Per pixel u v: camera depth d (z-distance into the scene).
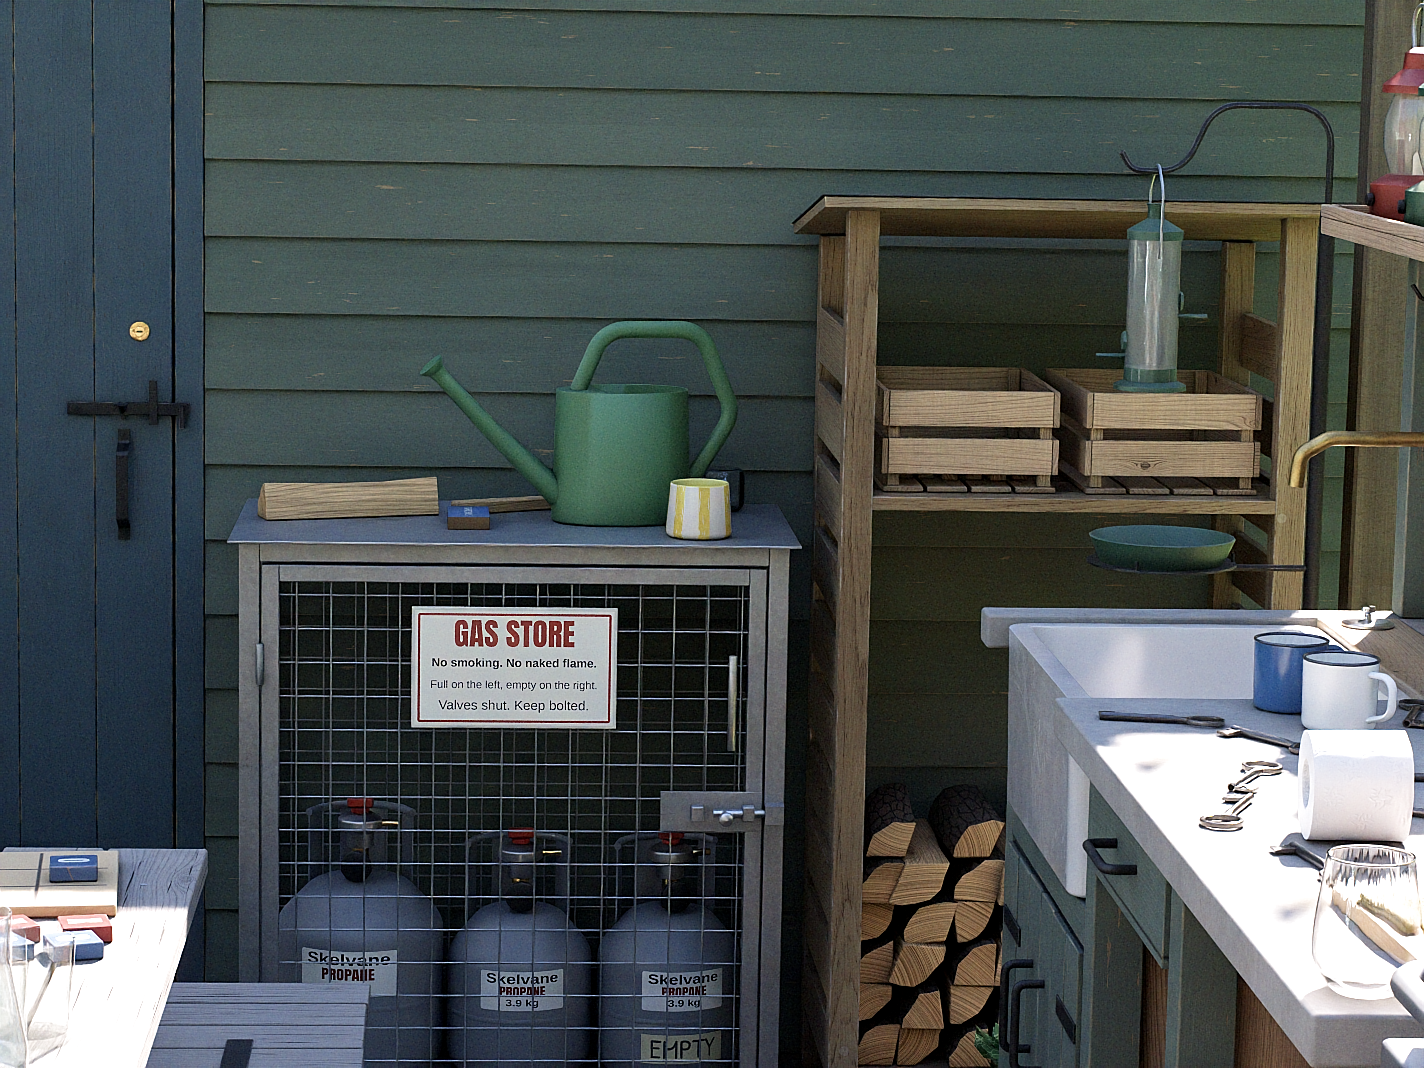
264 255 5.578
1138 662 4.669
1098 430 5.254
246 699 5.218
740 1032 5.338
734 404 5.450
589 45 5.560
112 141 5.533
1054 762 4.279
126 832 5.693
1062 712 4.065
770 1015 5.336
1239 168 5.646
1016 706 4.586
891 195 5.077
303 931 5.393
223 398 5.608
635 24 5.561
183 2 5.508
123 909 3.719
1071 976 4.196
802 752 5.742
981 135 5.617
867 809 5.566
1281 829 3.475
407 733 5.700
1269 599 5.261
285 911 5.456
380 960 5.376
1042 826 4.376
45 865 3.841
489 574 5.213
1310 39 5.629
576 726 5.255
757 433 5.664
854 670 5.226
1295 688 4.038
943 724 5.752
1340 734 3.419
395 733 5.699
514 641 5.231
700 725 5.728
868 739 5.747
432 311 5.601
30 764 5.667
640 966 5.428
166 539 5.628
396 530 5.289
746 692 5.281
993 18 5.595
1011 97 5.615
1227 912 3.161
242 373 5.599
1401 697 4.216
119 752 5.673
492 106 5.566
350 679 5.680
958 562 5.717
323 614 5.612
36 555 5.619
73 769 5.673
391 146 5.561
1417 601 4.707
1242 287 5.598
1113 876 3.921
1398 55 5.368
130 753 5.675
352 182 5.570
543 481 5.376
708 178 5.603
